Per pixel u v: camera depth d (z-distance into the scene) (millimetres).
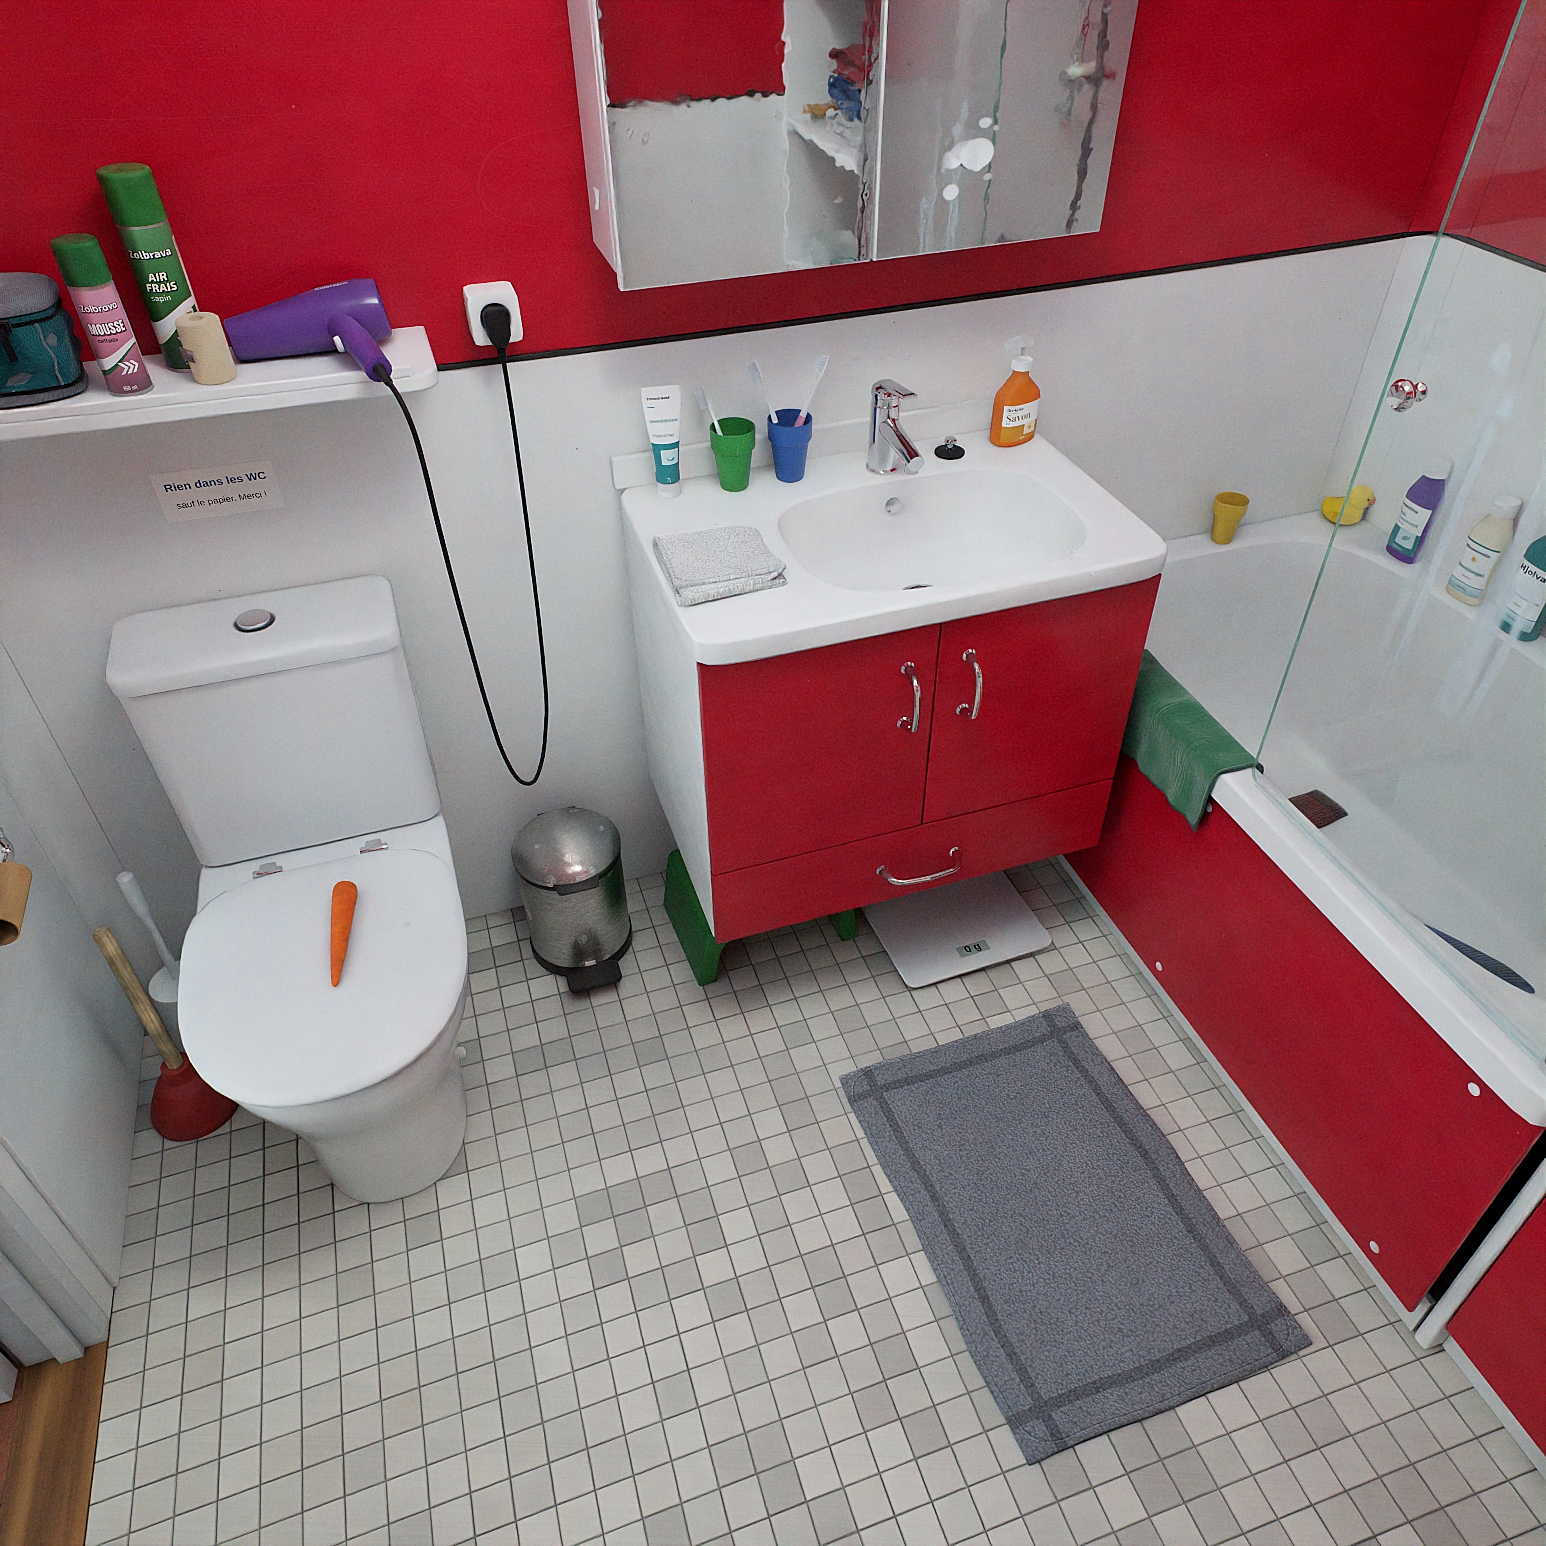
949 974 2115
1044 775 1853
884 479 1805
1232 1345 1638
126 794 1854
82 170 1355
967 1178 1831
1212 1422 1573
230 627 1635
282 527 1672
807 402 1751
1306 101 1783
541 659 1846
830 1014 2079
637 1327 1669
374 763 1761
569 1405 1593
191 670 1571
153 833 1913
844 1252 1748
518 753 2049
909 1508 1498
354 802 1794
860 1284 1712
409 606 1810
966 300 1795
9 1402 1613
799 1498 1507
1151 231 1828
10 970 1593
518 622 1888
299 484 1643
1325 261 1967
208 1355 1651
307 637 1616
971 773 1795
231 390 1381
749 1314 1681
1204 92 1722
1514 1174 1844
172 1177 1856
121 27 1291
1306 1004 1660
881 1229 1775
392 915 1649
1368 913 1504
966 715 1679
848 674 1591
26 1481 1540
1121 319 1906
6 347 1301
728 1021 2069
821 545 1816
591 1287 1713
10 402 1349
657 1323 1673
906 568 1846
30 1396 1617
